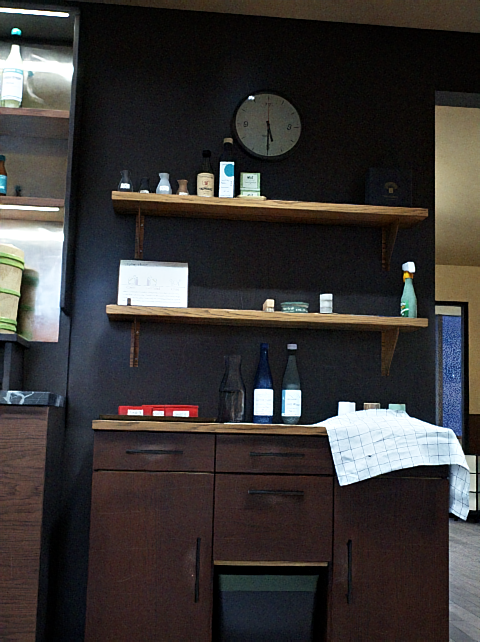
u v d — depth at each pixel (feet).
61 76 10.447
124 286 10.084
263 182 10.653
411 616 8.908
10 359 8.867
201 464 8.862
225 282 10.443
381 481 9.049
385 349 10.522
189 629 8.645
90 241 10.321
